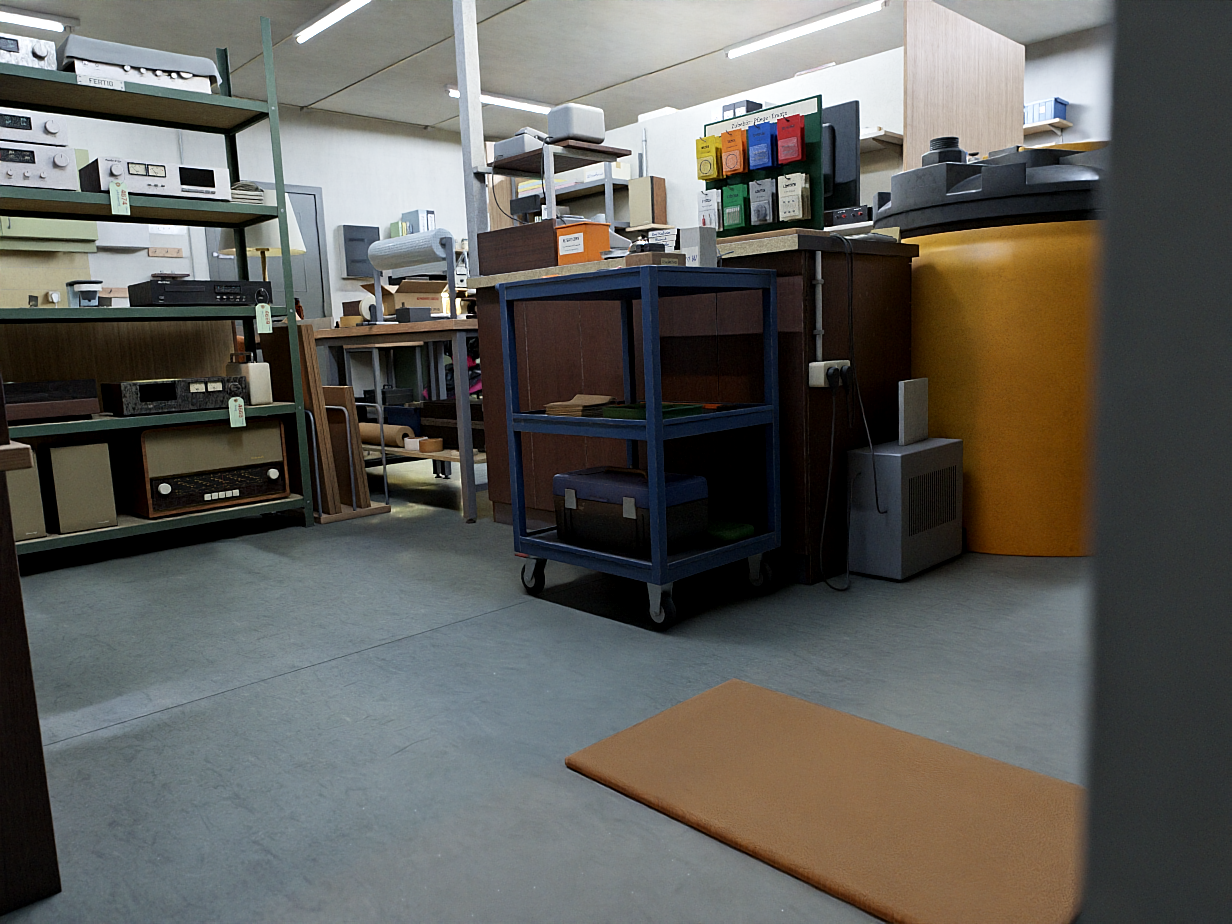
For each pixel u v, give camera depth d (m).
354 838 1.282
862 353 2.558
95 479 3.054
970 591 2.335
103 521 3.080
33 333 3.271
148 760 1.557
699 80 7.011
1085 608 2.159
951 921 1.025
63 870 1.232
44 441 3.318
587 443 3.018
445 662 1.976
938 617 2.139
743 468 2.545
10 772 1.132
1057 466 2.598
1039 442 2.601
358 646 2.107
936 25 3.888
